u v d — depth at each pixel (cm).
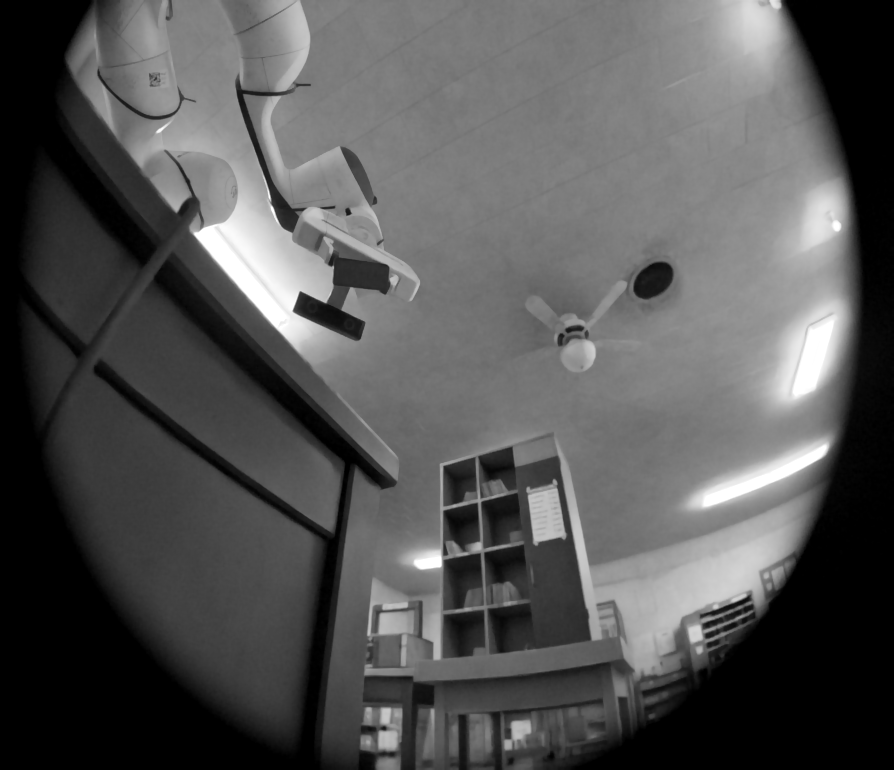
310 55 220.5
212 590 22.2
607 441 474.4
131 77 45.6
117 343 20.8
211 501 24.4
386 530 649.6
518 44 217.3
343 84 231.1
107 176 20.6
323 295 332.3
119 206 21.5
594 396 417.3
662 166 259.7
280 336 31.7
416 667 186.5
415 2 204.7
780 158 250.5
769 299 332.7
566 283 323.0
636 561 750.6
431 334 360.4
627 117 240.5
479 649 205.1
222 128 245.3
